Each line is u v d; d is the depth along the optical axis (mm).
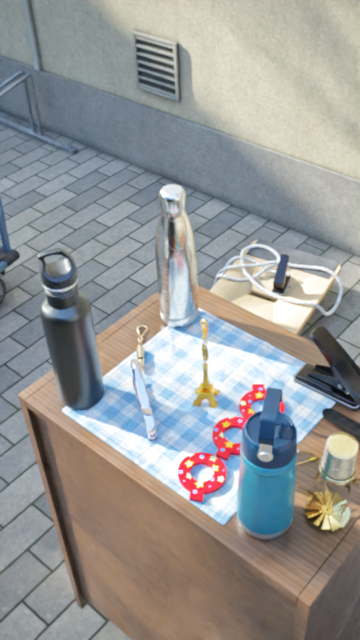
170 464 1036
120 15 2941
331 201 2704
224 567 995
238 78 2705
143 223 3000
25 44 3465
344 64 2377
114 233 2953
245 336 1236
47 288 976
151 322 1275
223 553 973
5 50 3599
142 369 1174
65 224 3019
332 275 2489
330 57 2398
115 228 2981
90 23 3084
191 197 3140
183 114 3000
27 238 2952
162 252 1151
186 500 989
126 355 1213
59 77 3407
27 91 3487
